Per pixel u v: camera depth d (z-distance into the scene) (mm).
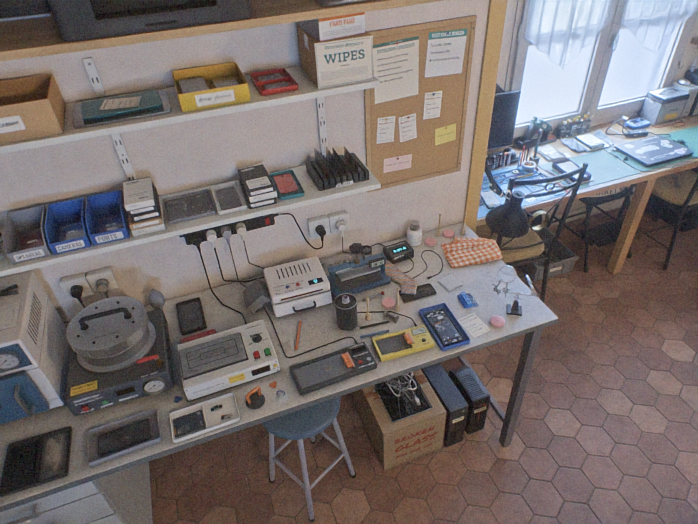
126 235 1540
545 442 2423
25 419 1597
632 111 3363
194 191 1746
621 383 2664
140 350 1652
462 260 2083
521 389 2122
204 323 1884
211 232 1839
